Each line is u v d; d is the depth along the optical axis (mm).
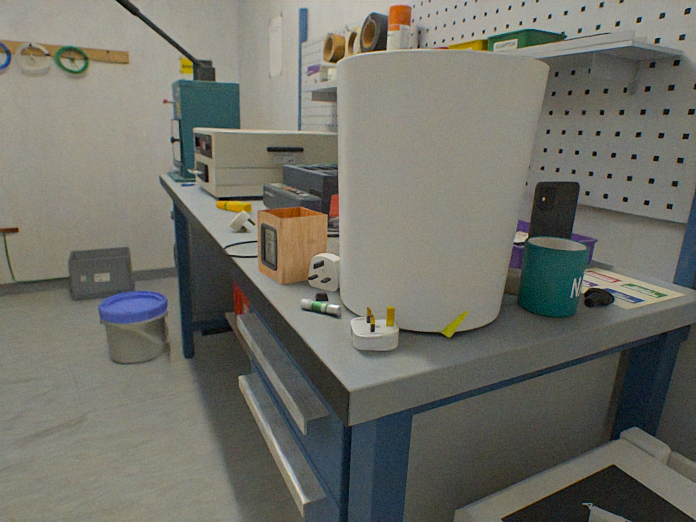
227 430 1704
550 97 928
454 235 480
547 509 480
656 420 767
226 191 1360
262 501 1388
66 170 2880
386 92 455
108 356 2202
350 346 489
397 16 1246
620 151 809
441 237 480
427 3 1248
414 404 450
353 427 514
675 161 730
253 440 1656
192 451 1588
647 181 772
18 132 2716
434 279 495
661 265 797
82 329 2472
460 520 474
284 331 559
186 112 1717
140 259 3227
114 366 2115
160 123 3057
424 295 502
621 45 660
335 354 470
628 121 791
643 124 769
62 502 1352
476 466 666
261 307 646
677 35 710
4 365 2083
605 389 778
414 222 479
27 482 1420
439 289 498
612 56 732
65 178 2889
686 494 508
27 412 1759
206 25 3027
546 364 534
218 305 2440
